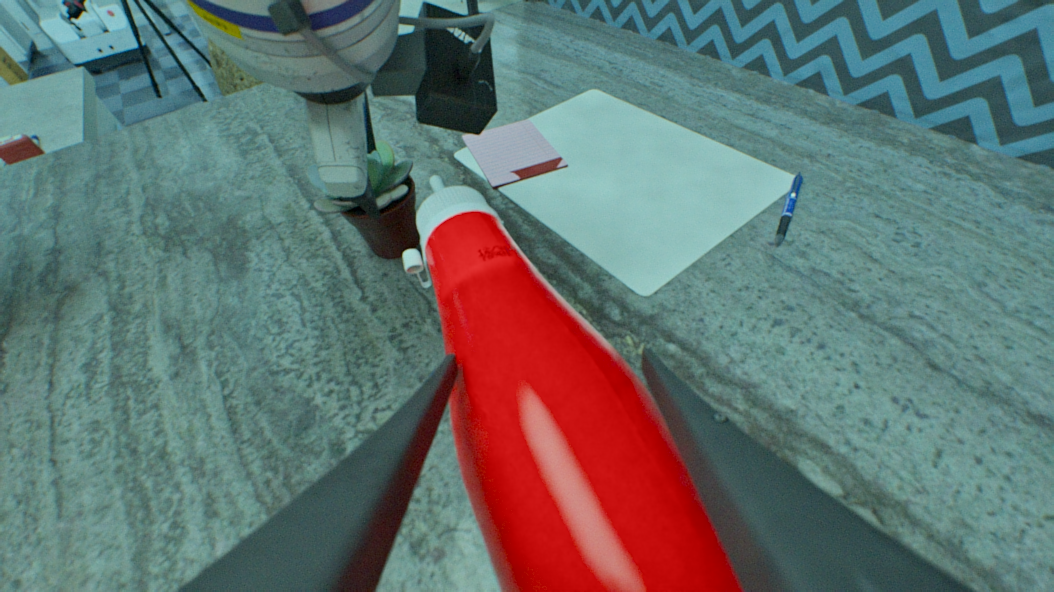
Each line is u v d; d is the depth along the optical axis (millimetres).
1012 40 466
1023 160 506
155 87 2897
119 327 435
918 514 279
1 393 392
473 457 146
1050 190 469
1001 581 254
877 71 573
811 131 577
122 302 458
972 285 394
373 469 93
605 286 425
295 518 80
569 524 120
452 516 298
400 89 268
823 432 318
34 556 300
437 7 260
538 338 155
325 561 71
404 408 119
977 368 342
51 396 386
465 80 260
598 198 513
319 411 358
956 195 475
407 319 415
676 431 117
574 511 121
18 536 310
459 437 156
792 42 635
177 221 545
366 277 456
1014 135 502
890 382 339
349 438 341
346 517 80
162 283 473
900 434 313
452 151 608
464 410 154
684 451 110
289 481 322
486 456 140
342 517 80
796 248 440
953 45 504
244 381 382
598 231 475
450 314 183
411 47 255
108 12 3185
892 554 67
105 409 374
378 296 437
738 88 669
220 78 1692
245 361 396
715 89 672
